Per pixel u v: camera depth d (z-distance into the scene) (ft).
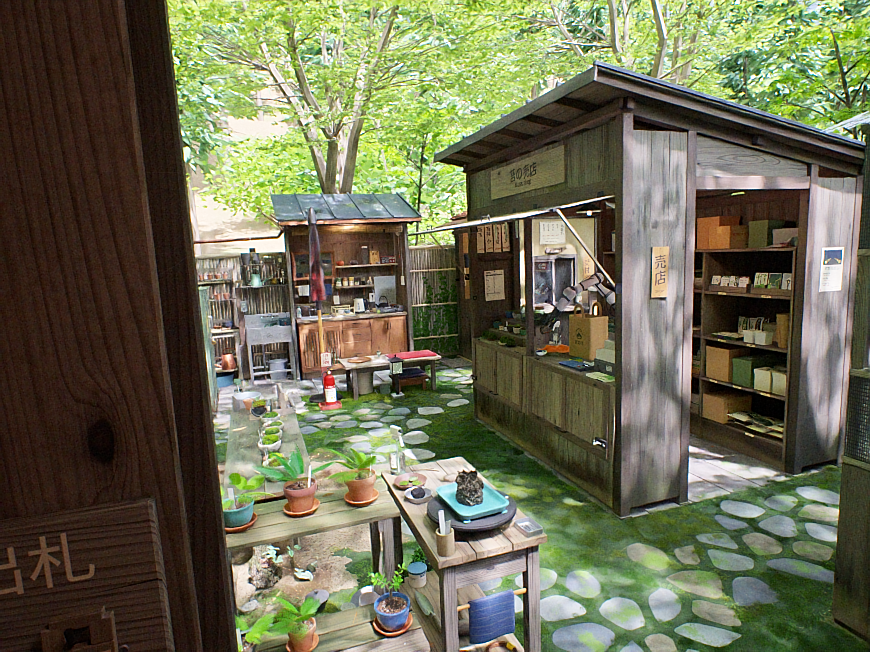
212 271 24.478
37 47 0.950
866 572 7.324
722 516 10.981
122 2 0.992
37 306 0.998
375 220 23.293
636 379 10.763
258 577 9.288
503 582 9.097
